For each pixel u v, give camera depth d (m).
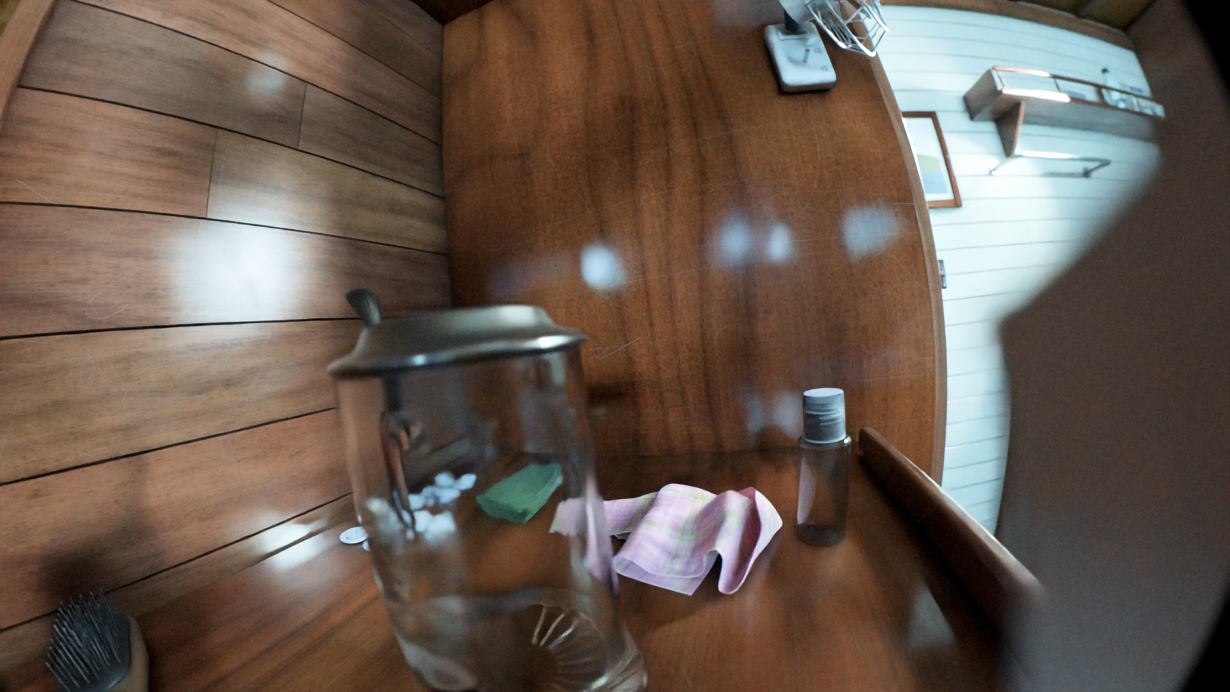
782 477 0.319
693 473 0.371
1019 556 0.584
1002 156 0.669
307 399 0.305
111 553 0.109
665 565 0.218
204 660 0.102
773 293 0.392
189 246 0.201
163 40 0.135
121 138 0.129
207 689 0.084
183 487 0.179
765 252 0.391
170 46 0.144
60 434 0.094
